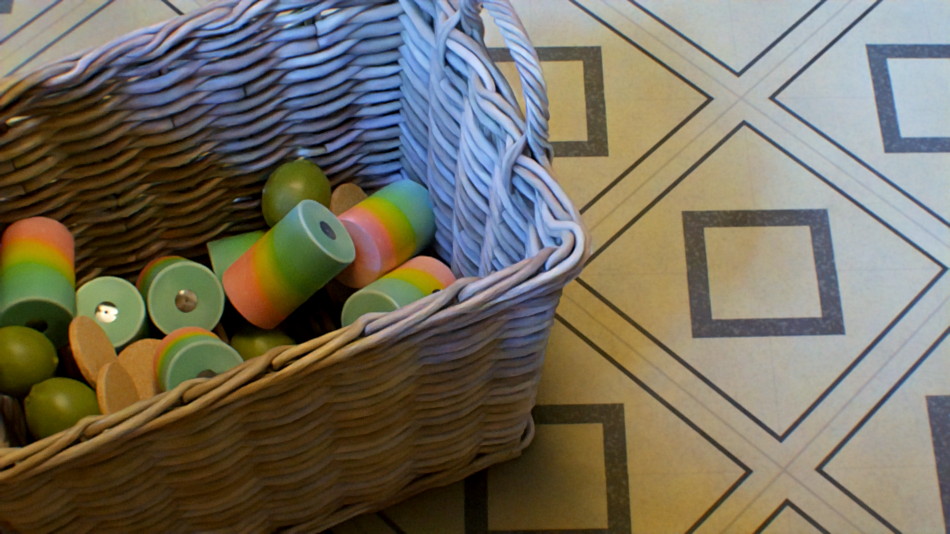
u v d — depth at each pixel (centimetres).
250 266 156.4
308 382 132.8
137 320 154.8
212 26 149.0
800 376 165.5
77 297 155.4
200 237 166.6
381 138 166.6
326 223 157.4
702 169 179.1
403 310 132.2
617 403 164.2
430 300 133.0
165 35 148.0
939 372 165.5
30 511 131.9
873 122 182.3
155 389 154.6
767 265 172.5
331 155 165.9
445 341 136.8
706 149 180.5
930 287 170.8
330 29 154.0
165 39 148.5
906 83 185.2
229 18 148.9
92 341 149.8
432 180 161.8
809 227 175.0
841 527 156.7
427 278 160.7
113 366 149.0
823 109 183.3
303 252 154.0
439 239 166.0
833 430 162.2
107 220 159.9
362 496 155.5
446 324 134.1
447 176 158.1
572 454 161.3
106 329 154.3
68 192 156.5
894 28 189.5
